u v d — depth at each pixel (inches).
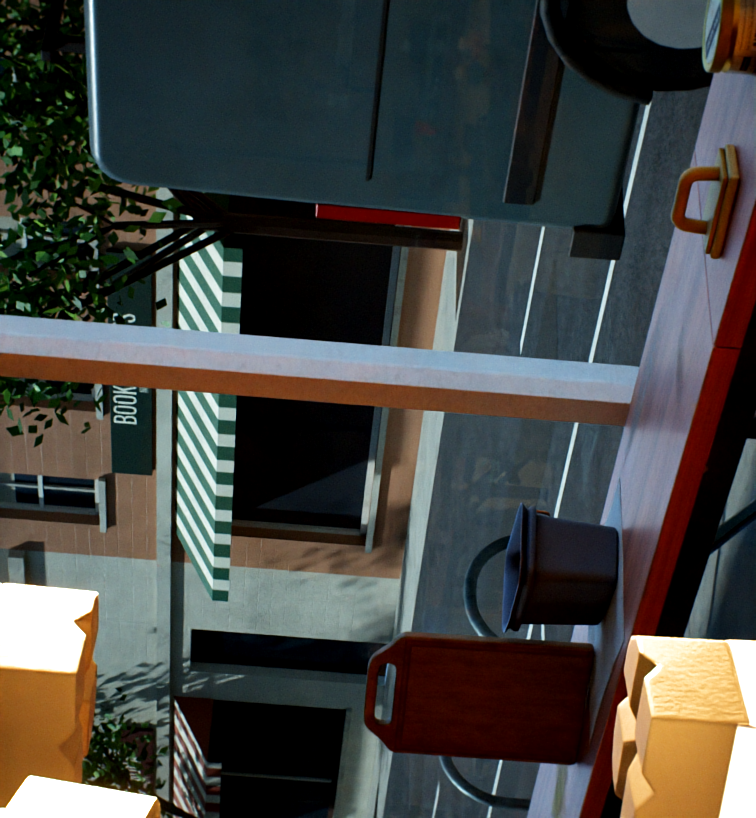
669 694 7.99
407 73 290.83
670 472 101.58
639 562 108.62
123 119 298.96
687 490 100.71
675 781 7.97
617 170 303.05
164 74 292.60
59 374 117.84
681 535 103.28
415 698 123.49
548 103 293.10
